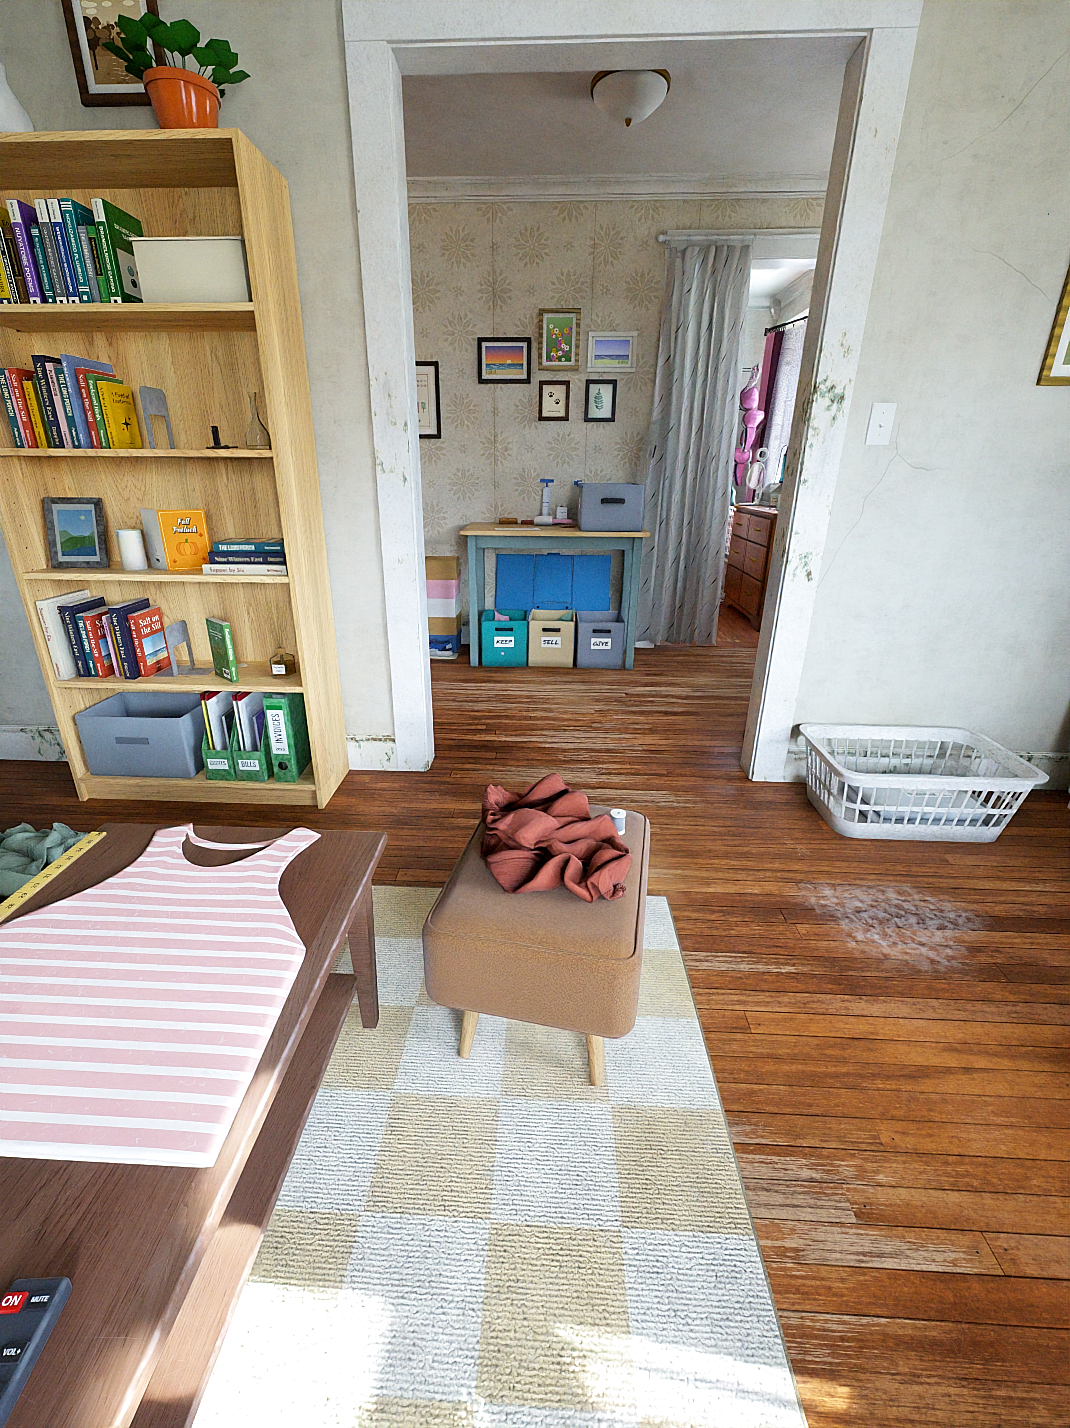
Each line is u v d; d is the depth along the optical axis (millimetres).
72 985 815
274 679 2018
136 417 1932
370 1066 1195
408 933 1534
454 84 2361
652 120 2598
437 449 3647
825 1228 950
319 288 1814
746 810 2106
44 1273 531
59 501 1907
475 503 3746
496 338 3407
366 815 2062
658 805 2133
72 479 2011
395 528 2034
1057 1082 1178
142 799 2147
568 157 2914
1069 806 2126
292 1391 775
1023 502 1926
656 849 1888
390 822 2022
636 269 3274
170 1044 733
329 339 1860
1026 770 1894
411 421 1945
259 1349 812
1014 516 1942
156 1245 550
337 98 1652
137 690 2274
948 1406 770
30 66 1661
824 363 1802
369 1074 1179
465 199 3195
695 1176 1013
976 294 1737
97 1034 746
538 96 2434
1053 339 1752
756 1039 1263
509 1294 867
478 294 3352
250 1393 773
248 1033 750
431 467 3685
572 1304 857
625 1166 1027
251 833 1165
